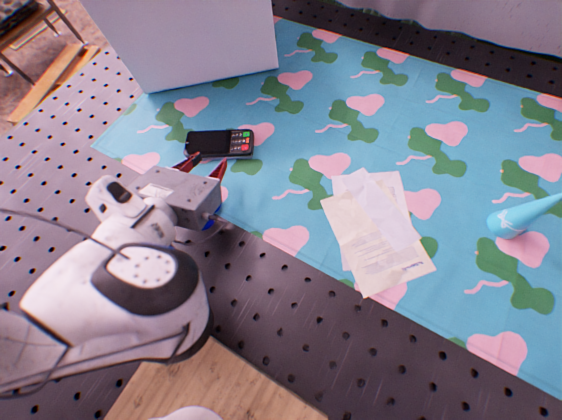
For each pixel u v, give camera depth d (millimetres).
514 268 471
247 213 548
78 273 281
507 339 429
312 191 558
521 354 419
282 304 473
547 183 532
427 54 700
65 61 1950
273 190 565
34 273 526
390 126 613
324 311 464
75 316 261
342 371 426
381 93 655
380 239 506
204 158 598
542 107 607
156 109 682
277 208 548
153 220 359
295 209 544
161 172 456
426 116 618
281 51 740
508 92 631
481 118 606
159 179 440
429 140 591
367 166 574
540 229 496
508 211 467
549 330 430
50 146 656
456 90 643
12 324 293
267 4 557
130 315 266
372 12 990
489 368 415
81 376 447
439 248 494
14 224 573
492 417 391
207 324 365
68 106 708
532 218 433
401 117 621
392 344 437
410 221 518
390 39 732
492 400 399
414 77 669
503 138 581
